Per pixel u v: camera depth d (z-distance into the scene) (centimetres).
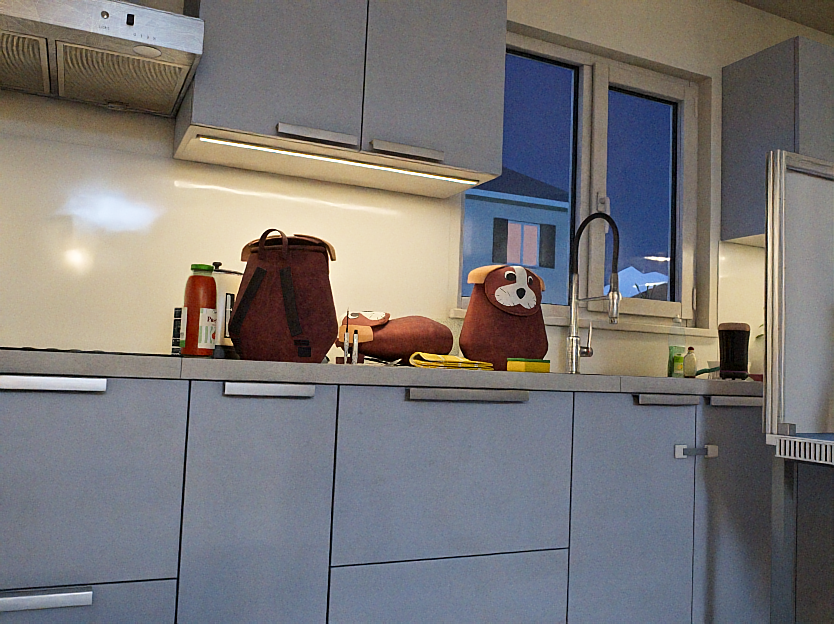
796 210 181.8
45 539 129.0
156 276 197.5
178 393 139.8
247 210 208.7
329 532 150.9
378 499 155.8
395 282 227.0
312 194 217.1
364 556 153.9
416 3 195.9
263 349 163.0
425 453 161.0
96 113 193.5
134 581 135.2
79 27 147.7
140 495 136.0
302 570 148.2
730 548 198.0
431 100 196.3
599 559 179.4
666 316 279.3
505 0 208.0
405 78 193.4
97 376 135.1
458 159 199.0
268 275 165.4
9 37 153.7
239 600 142.6
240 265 207.2
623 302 270.7
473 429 166.3
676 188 289.4
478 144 201.8
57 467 130.4
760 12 303.8
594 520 179.3
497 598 166.8
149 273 196.7
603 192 269.3
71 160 189.9
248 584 143.5
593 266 265.7
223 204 206.0
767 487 205.0
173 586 137.6
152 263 197.2
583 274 266.4
